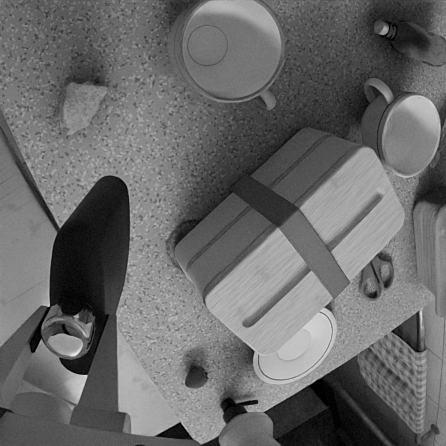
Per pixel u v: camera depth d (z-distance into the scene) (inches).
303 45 16.08
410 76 18.57
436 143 17.30
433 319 35.68
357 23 16.57
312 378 23.33
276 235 14.02
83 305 8.37
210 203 17.05
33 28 12.28
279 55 13.32
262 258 14.14
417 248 22.15
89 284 8.54
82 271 8.41
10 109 12.96
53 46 12.78
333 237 15.24
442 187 21.16
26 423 5.49
